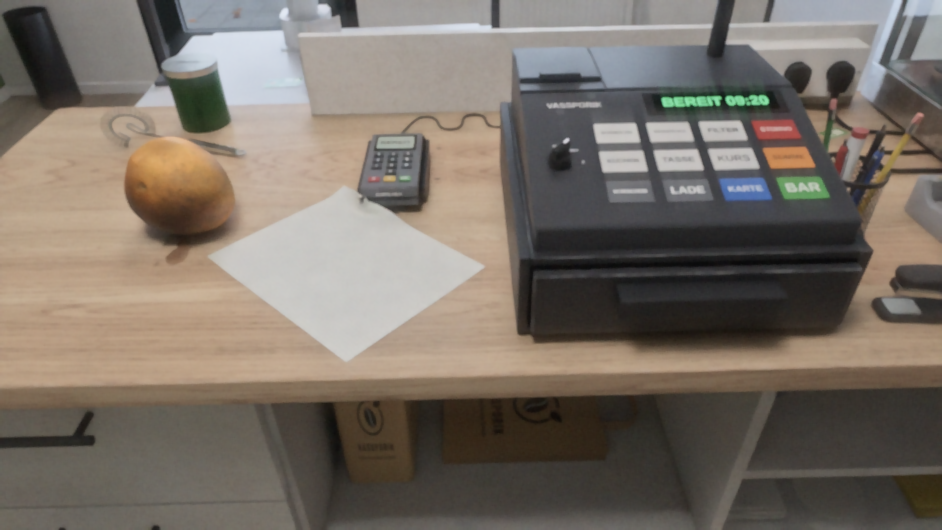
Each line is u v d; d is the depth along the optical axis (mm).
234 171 990
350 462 1041
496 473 1090
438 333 699
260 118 1141
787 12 2885
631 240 631
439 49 1078
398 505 1046
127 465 797
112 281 780
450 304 736
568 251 637
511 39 1070
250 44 1734
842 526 1069
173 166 786
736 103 728
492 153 1024
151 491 831
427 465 1105
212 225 822
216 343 692
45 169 1005
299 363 667
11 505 845
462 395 669
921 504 1085
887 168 753
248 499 846
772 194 644
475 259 803
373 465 1049
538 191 650
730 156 676
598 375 654
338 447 1129
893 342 677
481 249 820
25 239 853
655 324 666
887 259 790
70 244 843
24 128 3259
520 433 1129
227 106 1117
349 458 1034
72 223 882
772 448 908
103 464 795
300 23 1645
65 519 867
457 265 793
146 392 657
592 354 670
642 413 1186
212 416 743
